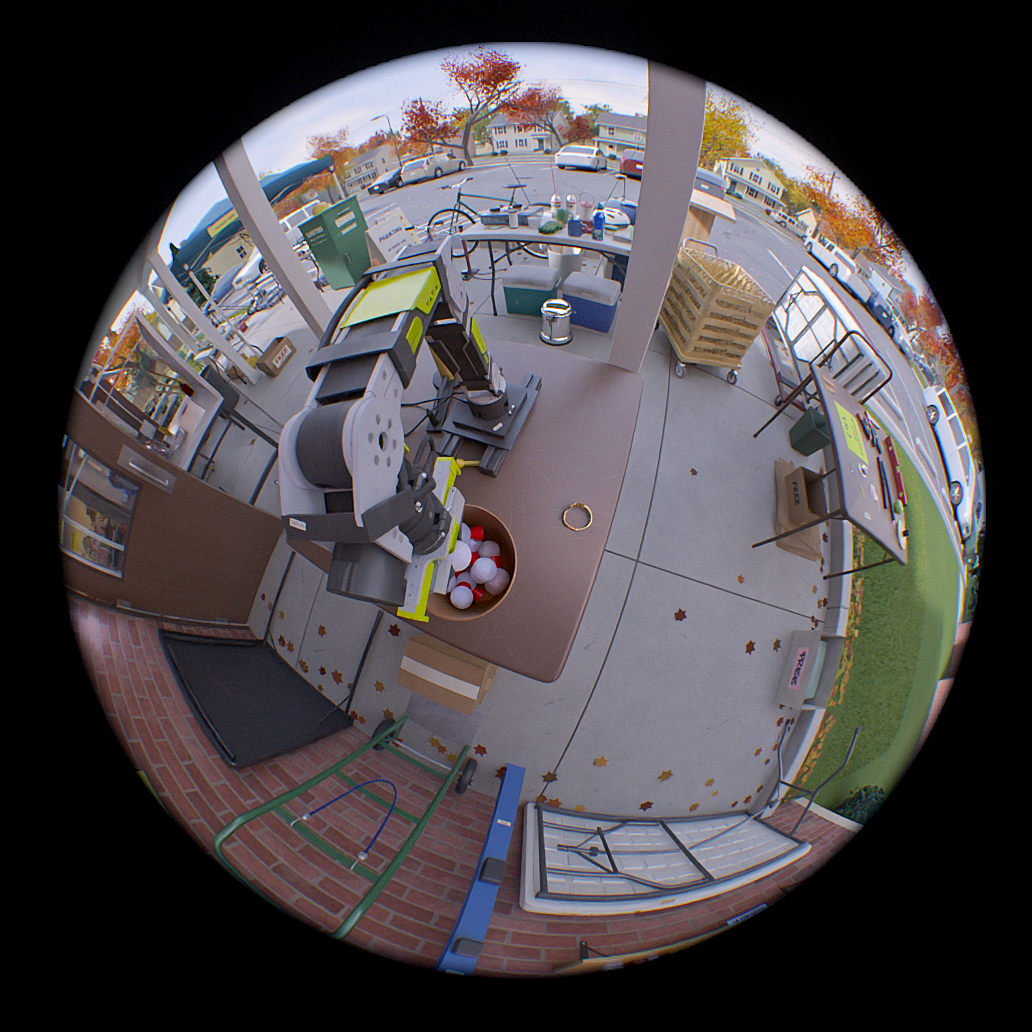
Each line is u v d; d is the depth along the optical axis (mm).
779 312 1537
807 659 835
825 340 975
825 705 662
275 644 1217
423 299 179
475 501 648
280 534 1428
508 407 650
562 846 561
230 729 430
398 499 160
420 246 213
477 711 1093
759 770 771
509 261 1659
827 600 1048
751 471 1360
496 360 785
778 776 667
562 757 998
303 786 353
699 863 308
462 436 657
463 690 791
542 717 1073
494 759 1010
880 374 559
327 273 2191
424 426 726
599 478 646
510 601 575
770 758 784
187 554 750
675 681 1068
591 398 718
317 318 988
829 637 889
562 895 264
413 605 259
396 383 171
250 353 2395
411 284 177
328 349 156
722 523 1284
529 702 1101
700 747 923
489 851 443
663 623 1165
